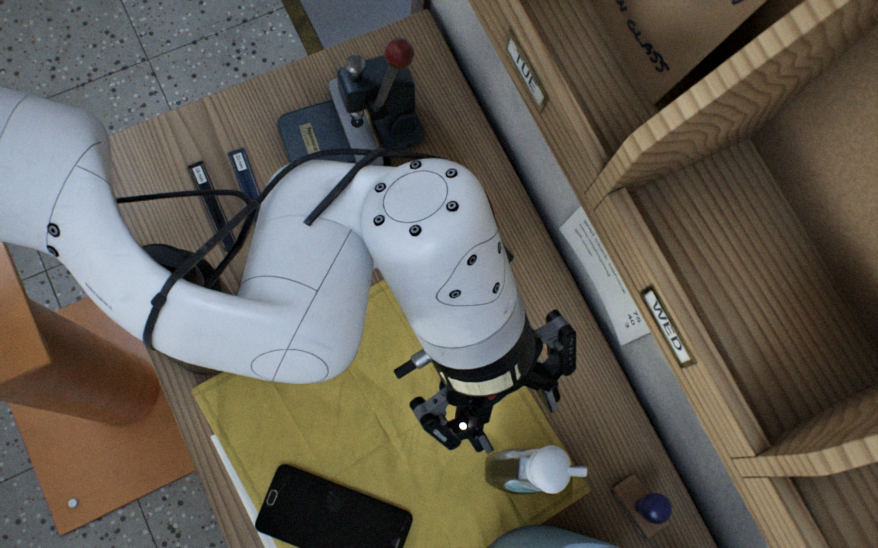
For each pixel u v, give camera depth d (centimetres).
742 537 80.8
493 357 51.3
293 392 86.0
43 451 167.6
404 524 82.7
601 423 87.5
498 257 46.3
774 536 44.9
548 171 87.2
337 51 96.0
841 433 38.5
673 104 38.6
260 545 82.2
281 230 44.8
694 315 44.6
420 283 44.1
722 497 81.1
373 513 82.8
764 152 50.0
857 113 41.5
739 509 78.5
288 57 194.0
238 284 88.5
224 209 90.4
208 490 83.1
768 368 47.3
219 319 40.8
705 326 47.6
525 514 84.5
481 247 43.9
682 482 86.6
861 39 39.3
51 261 178.4
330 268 43.7
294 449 84.6
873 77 39.6
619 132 50.3
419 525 83.6
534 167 90.6
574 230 86.1
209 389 85.4
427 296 45.2
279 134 93.0
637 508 83.3
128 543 165.6
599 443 87.0
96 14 193.3
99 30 192.4
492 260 45.5
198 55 192.6
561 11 52.0
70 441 168.4
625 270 48.3
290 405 85.6
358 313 44.5
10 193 40.9
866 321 47.9
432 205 42.9
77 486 166.4
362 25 197.4
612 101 50.7
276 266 43.4
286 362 43.0
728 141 48.3
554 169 85.3
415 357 53.9
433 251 42.2
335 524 82.3
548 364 63.5
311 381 45.1
